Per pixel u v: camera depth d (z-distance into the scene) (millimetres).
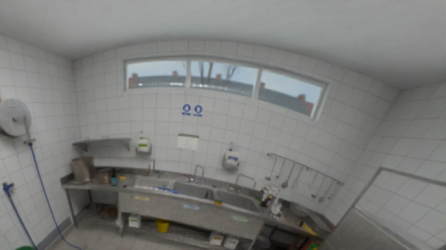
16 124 1040
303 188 1473
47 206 2056
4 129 952
